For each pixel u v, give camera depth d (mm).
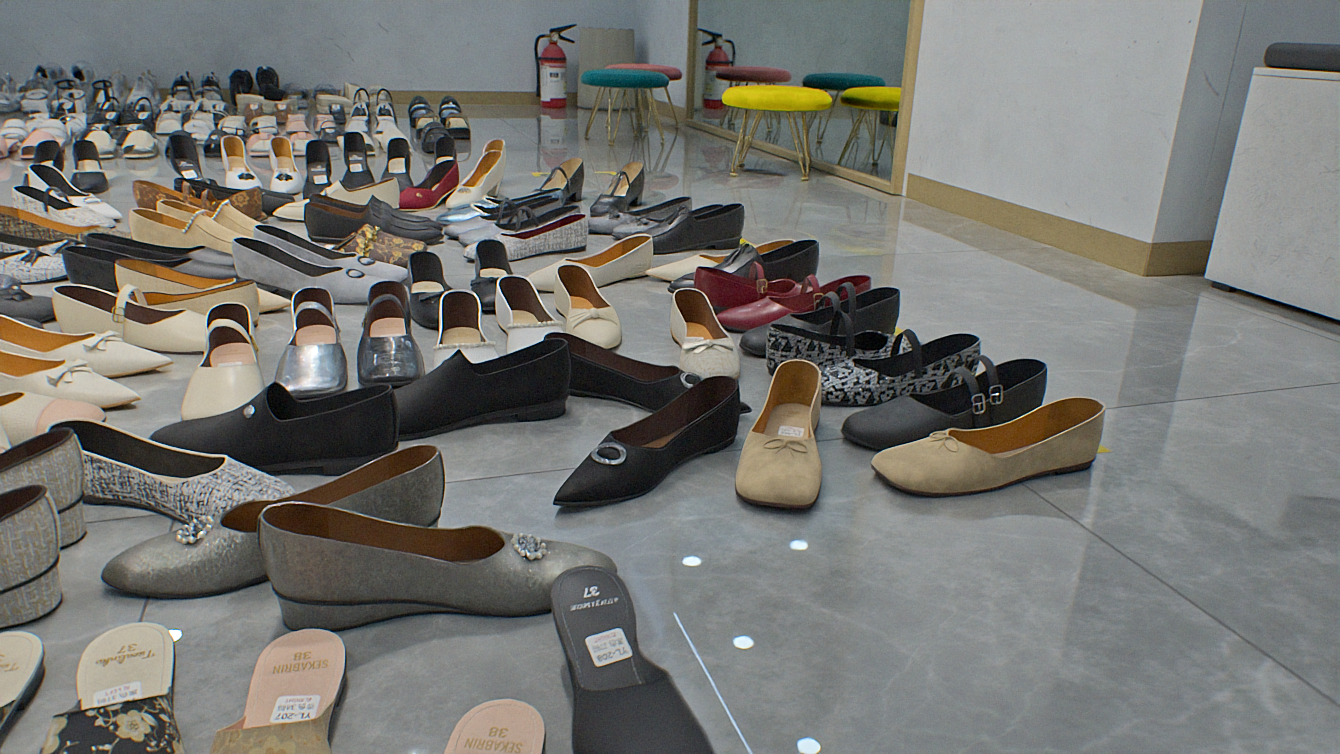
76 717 528
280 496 839
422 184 2263
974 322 1496
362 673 657
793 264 1589
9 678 614
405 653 679
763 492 887
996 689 663
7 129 2940
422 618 719
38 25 4123
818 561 814
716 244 1909
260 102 4055
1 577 673
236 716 613
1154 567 822
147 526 832
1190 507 930
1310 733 631
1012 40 2125
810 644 704
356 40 4531
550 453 997
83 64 4152
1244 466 1023
